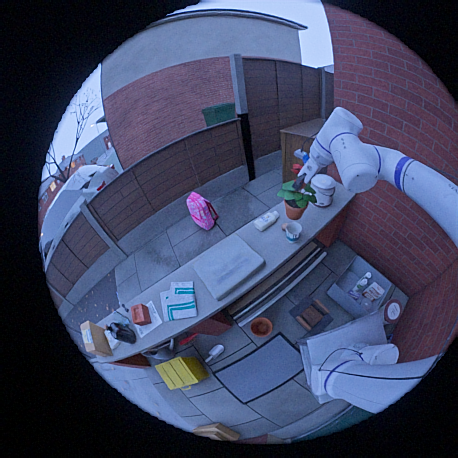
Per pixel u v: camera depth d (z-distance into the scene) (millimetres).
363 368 184
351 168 309
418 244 735
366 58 357
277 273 1329
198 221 1643
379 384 77
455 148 220
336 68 574
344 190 1110
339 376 225
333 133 366
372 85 489
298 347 881
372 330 535
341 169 342
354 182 324
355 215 1203
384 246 1054
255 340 952
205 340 941
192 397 491
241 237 890
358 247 1332
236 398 549
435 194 155
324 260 1382
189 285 689
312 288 1215
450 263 441
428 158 455
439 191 144
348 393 126
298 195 689
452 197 109
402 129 522
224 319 989
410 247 813
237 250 775
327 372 290
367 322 577
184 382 490
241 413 420
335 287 1001
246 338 966
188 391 536
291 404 488
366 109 645
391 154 298
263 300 1186
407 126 479
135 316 491
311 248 1466
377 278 1001
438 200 148
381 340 470
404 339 492
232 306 1146
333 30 297
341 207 989
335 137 358
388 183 809
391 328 776
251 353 867
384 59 266
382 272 1166
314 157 483
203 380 661
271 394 588
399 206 802
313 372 353
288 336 957
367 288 1036
